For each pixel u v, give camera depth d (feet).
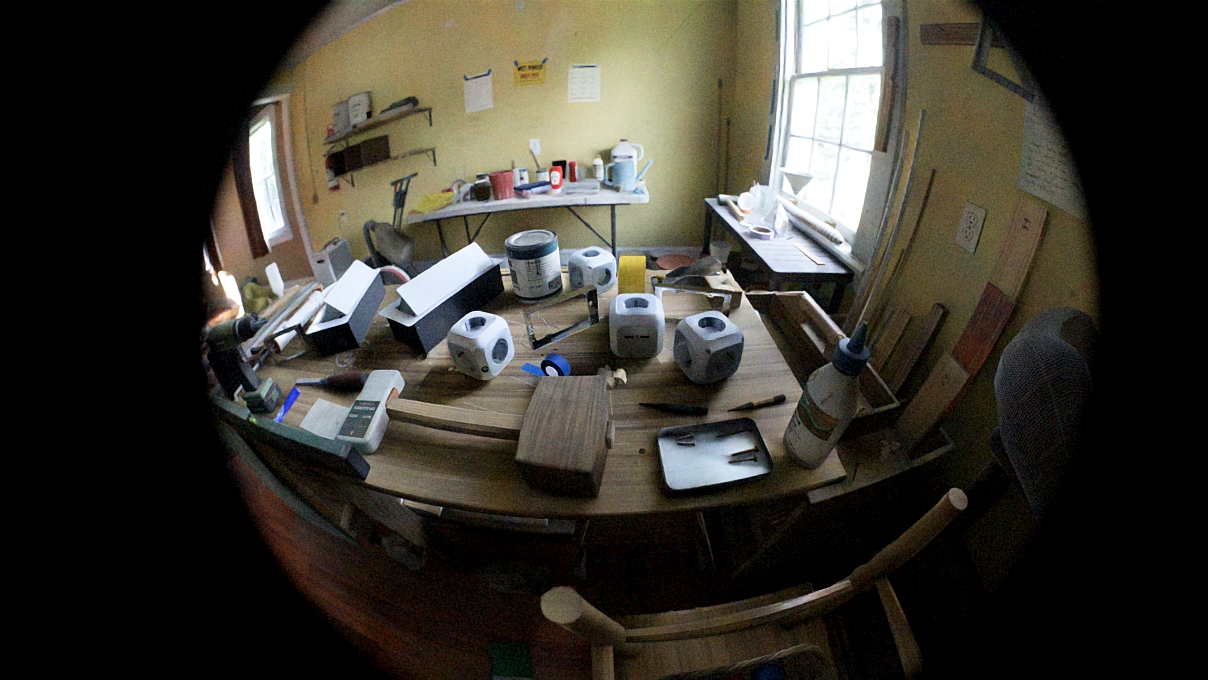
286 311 1.865
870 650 0.868
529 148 6.682
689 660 1.052
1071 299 0.780
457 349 1.363
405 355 1.583
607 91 6.170
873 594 1.204
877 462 1.611
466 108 5.868
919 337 2.045
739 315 2.031
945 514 0.560
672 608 2.360
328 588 1.481
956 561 0.656
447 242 7.637
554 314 1.993
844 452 1.712
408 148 6.073
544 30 5.145
